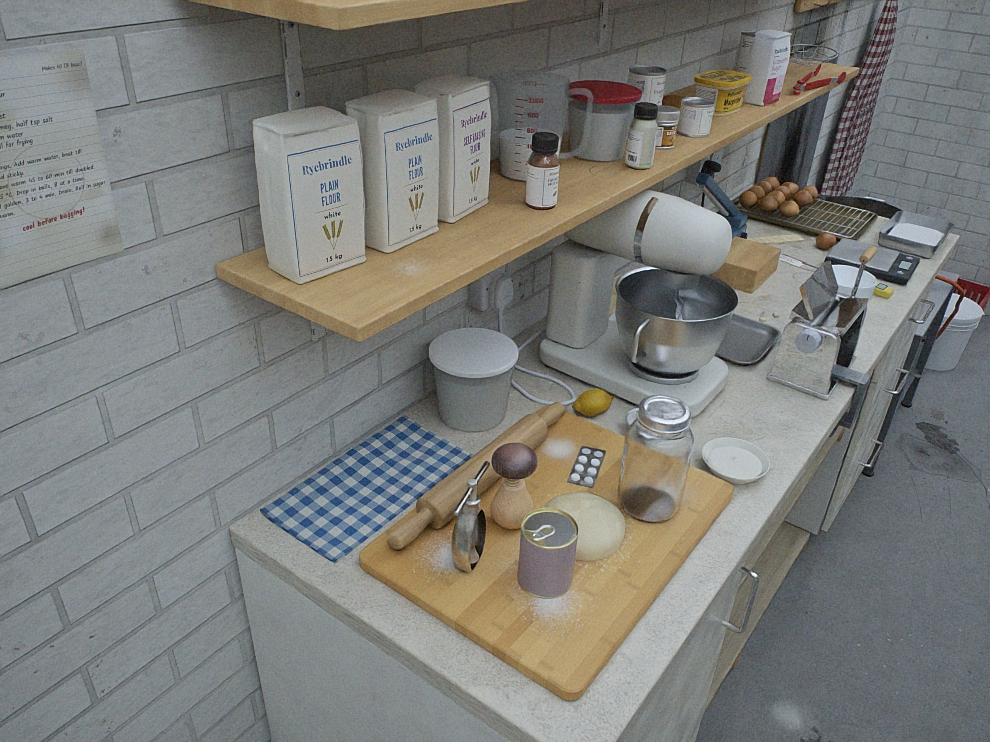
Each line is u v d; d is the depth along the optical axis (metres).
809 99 1.911
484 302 1.460
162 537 1.078
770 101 1.788
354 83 1.075
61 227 0.822
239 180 0.980
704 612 1.073
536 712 0.931
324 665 1.165
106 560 1.015
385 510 1.206
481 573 1.083
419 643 1.007
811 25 2.506
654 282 1.526
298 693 1.269
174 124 0.885
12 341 0.823
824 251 2.118
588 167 1.366
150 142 0.869
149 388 0.978
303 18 0.729
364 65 1.078
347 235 0.965
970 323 3.248
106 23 0.789
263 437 1.168
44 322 0.843
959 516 2.602
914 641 2.166
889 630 2.195
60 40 0.761
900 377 2.551
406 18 0.769
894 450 2.891
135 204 0.880
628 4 1.575
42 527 0.925
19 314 0.819
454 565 1.093
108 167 0.841
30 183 0.783
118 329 0.916
